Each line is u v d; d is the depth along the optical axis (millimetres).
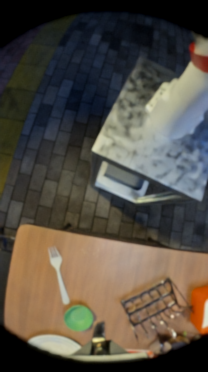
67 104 1257
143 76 525
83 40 1384
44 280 379
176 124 441
